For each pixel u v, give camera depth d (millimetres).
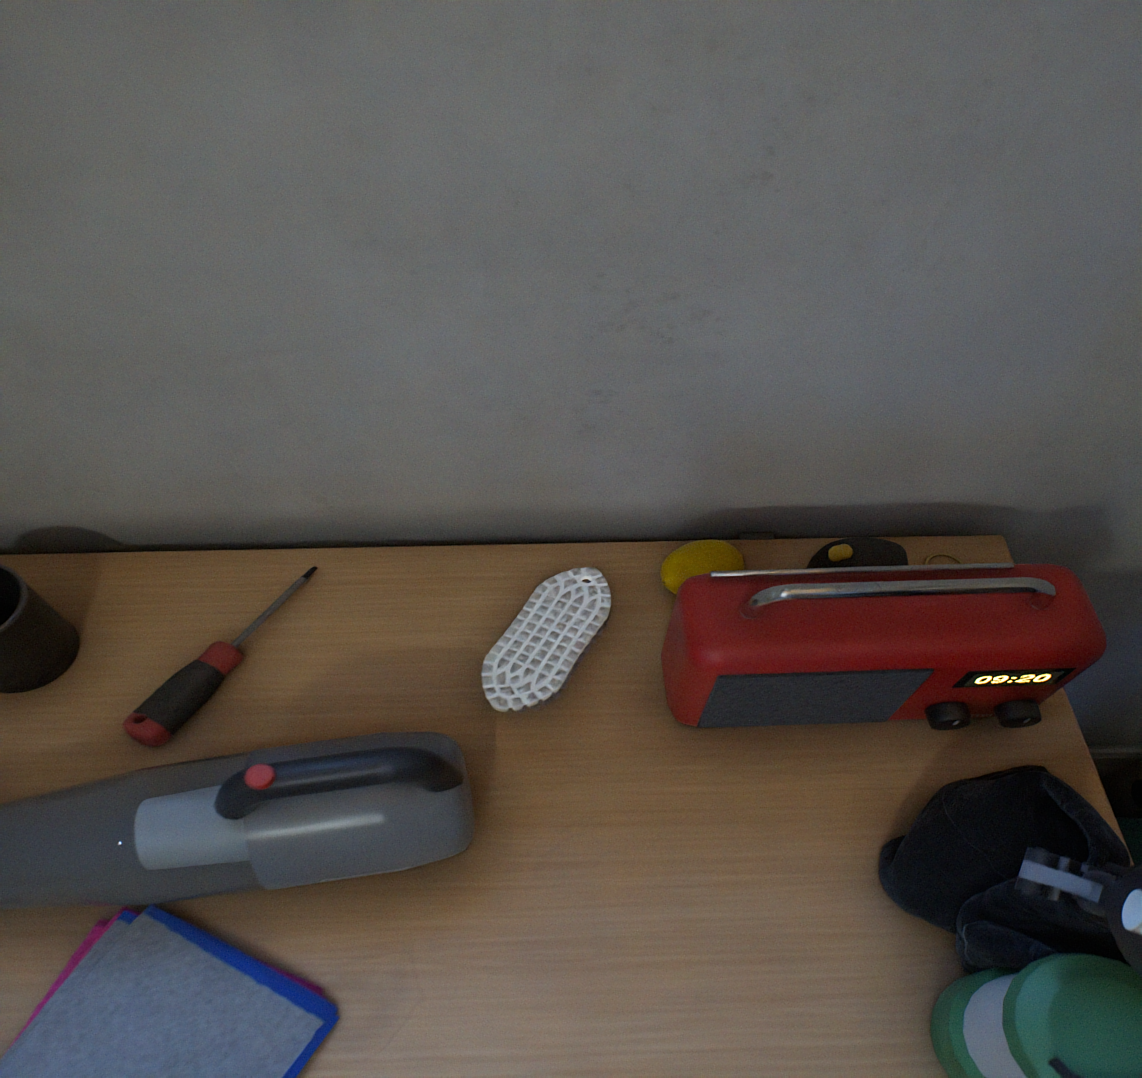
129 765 722
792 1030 614
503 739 734
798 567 829
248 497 805
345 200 534
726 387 690
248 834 594
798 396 701
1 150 500
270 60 459
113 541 865
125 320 615
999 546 842
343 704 752
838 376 682
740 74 472
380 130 495
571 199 537
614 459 768
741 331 637
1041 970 515
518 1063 603
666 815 698
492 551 840
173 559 835
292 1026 605
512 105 484
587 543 845
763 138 505
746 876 672
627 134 501
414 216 545
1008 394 704
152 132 493
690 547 783
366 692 758
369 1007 622
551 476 788
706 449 759
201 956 629
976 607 630
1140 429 748
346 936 648
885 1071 600
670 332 637
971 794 637
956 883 629
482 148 506
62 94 473
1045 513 860
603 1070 601
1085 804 589
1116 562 949
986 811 623
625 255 575
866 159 518
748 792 708
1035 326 639
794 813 699
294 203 535
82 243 557
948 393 702
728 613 628
